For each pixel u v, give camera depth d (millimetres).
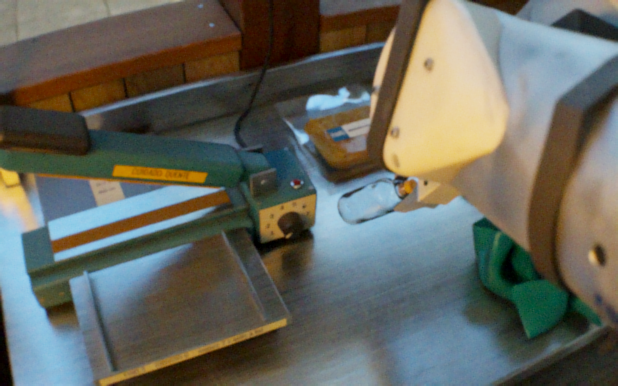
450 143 264
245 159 732
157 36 930
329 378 665
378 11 1029
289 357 681
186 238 732
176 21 965
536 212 207
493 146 243
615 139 180
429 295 750
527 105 226
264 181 735
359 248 799
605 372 1361
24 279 734
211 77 1002
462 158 264
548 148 198
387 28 1089
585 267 191
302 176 777
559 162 194
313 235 812
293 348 690
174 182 677
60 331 685
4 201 829
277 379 661
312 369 672
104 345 607
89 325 636
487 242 747
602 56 214
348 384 660
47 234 710
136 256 709
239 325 649
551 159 197
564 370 1368
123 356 613
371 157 328
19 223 801
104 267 695
